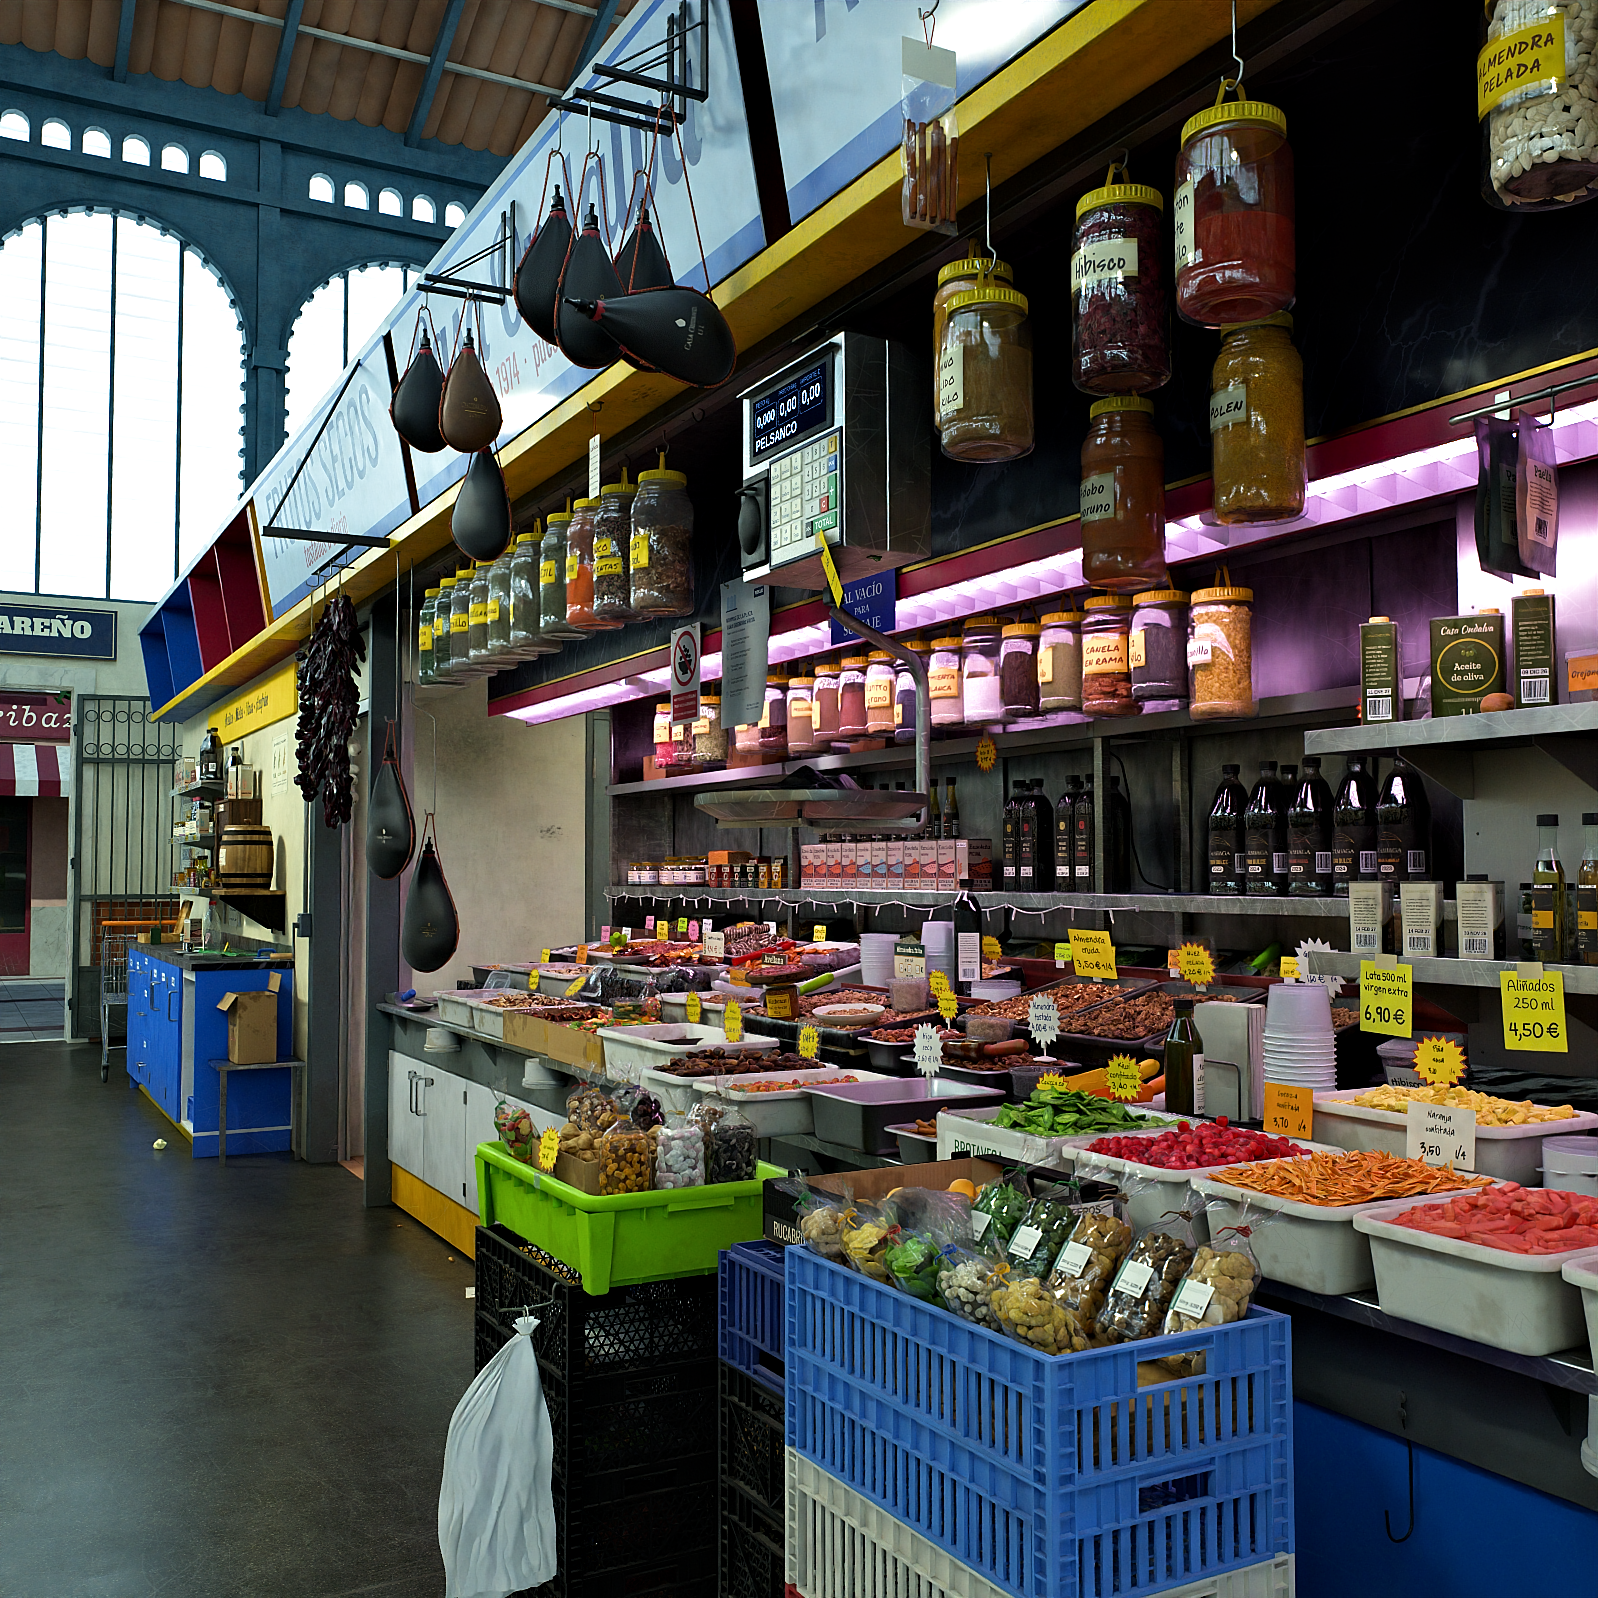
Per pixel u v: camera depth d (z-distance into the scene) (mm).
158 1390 3959
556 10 13066
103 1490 3316
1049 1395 1397
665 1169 2587
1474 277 2308
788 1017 3856
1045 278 2842
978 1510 1502
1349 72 2112
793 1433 1818
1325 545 3612
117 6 12288
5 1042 12194
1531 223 2226
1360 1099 2317
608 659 5288
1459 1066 2403
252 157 13264
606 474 4074
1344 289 2523
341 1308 4703
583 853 7849
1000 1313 1465
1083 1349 1454
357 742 6085
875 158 2473
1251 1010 2709
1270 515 2519
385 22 12876
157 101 12781
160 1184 6593
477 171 14075
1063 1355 1416
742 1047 3568
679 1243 2557
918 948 3951
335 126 13605
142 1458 3498
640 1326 2795
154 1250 5435
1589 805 2537
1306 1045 2497
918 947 3951
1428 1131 2142
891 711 4241
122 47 12389
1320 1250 1883
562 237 2829
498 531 3749
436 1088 5592
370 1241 5561
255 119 13152
